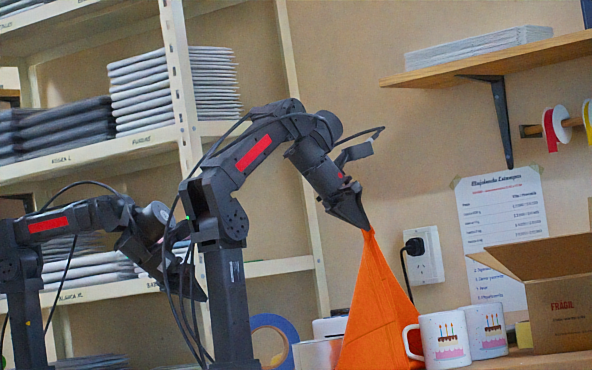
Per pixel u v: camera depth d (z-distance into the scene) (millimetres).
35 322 2858
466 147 3186
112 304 3853
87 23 3580
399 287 2630
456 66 2913
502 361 2522
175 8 3133
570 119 2946
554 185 3061
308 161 2592
